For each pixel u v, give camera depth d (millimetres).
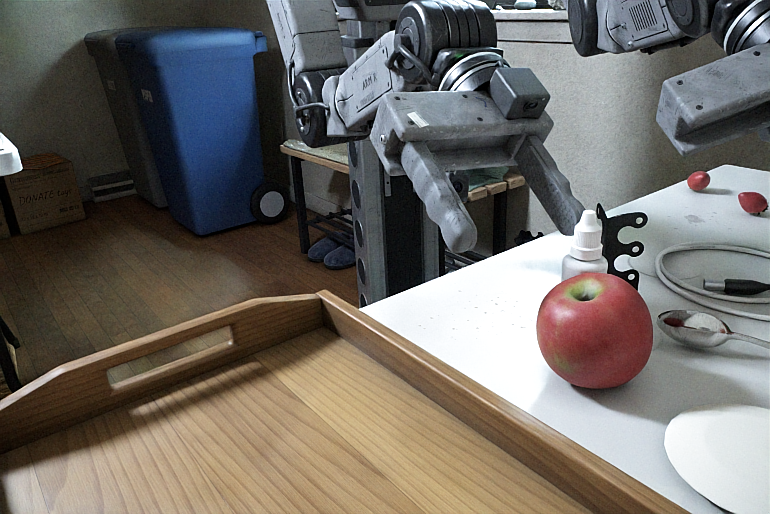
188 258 2602
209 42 2508
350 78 683
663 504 255
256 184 2871
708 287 486
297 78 798
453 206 395
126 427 357
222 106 2647
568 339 356
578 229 405
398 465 317
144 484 314
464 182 538
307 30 805
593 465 278
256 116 2760
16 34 3034
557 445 291
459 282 530
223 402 375
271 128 3230
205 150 2666
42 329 2090
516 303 490
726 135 446
